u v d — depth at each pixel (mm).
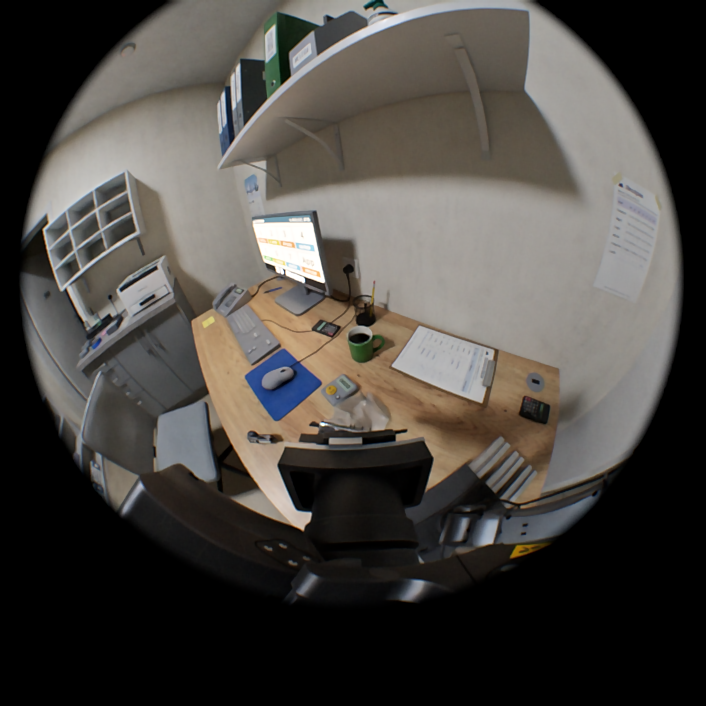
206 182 1170
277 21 138
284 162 810
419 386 456
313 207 818
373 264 732
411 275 633
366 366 550
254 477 243
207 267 1379
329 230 816
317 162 675
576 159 146
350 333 577
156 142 678
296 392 482
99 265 542
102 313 582
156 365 743
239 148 534
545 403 255
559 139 157
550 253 291
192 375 973
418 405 406
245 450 307
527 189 279
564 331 300
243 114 384
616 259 130
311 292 961
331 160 627
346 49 143
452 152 365
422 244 553
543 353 367
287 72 257
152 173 766
